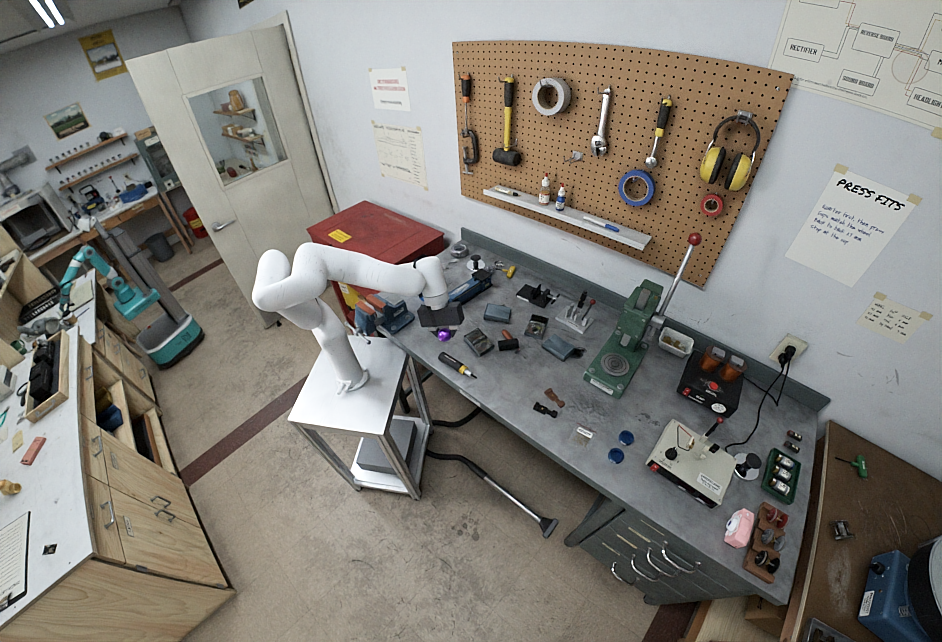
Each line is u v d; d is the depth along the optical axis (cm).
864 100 48.7
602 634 114.2
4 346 116.0
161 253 354.7
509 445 184.4
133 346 255.4
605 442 92.7
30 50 191.4
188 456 181.1
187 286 317.9
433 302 96.2
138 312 201.1
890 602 42.7
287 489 168.6
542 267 147.9
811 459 79.0
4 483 72.5
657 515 76.1
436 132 146.8
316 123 213.4
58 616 62.0
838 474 74.0
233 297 297.6
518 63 100.6
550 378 110.5
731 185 73.6
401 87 143.9
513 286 145.9
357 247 170.4
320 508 161.4
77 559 64.8
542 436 95.8
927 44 35.1
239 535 148.9
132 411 184.6
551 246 140.2
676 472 78.5
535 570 136.8
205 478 171.2
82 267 306.8
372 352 132.9
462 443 187.0
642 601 121.5
